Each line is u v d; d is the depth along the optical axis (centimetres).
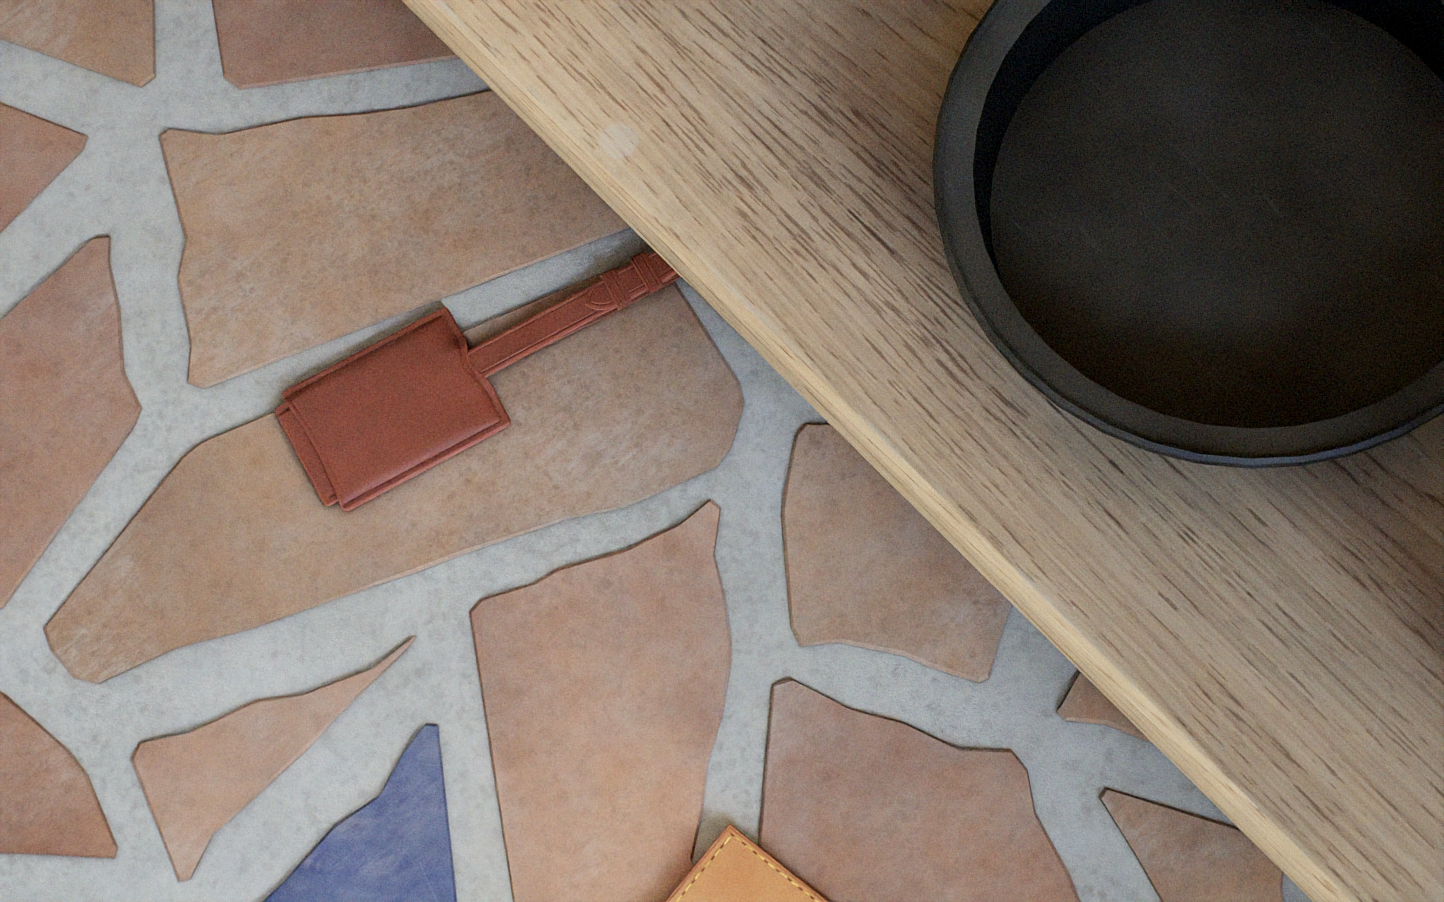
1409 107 98.0
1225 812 99.4
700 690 112.8
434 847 111.6
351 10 122.5
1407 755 91.9
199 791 112.9
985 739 111.6
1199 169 97.8
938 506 96.4
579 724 112.7
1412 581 93.5
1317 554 94.0
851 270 98.0
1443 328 95.6
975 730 111.7
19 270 120.1
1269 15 99.3
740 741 112.2
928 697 112.2
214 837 112.5
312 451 116.4
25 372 118.6
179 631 114.9
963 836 110.4
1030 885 109.7
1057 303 96.7
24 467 117.4
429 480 116.1
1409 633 93.0
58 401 118.1
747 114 100.0
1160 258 97.0
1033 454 95.7
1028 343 93.4
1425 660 92.8
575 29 101.4
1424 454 94.8
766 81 100.3
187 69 122.3
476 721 113.1
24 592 116.0
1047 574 94.4
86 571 116.0
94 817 112.9
